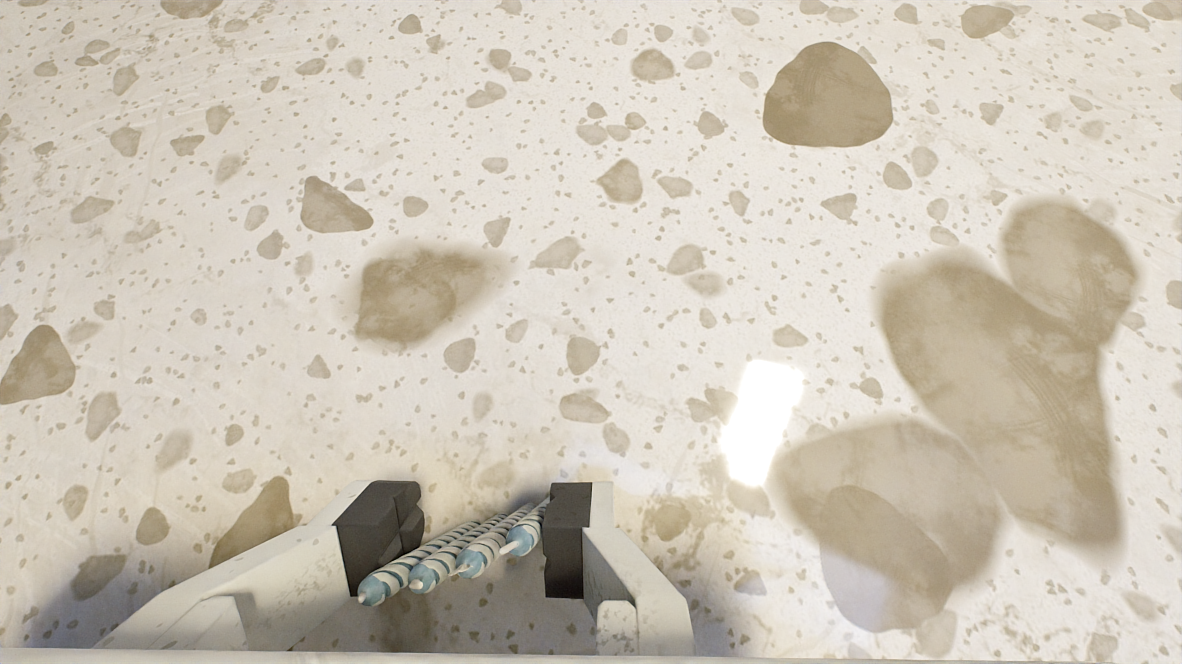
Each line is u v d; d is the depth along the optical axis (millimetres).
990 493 128
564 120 173
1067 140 166
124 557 128
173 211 163
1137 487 128
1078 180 160
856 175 163
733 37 184
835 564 124
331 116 176
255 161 170
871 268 151
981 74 176
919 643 117
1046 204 157
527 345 145
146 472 135
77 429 139
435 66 183
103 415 140
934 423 135
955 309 146
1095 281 148
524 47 185
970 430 134
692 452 134
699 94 176
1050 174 161
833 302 147
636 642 55
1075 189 159
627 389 140
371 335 147
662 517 128
